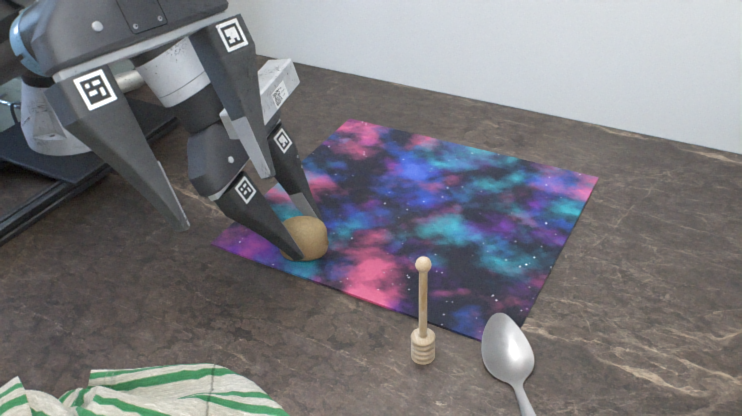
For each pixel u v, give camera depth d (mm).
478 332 619
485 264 690
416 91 992
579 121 904
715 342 600
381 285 673
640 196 770
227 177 602
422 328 579
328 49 1042
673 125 846
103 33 394
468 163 834
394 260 701
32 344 639
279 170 679
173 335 639
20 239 765
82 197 823
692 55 791
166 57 572
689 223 729
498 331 604
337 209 774
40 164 836
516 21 873
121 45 403
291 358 610
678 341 603
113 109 398
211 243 738
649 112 852
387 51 992
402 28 959
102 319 660
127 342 635
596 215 747
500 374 581
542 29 862
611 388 568
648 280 665
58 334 647
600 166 820
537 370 586
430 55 961
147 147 412
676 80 815
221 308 664
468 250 708
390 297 660
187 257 726
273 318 650
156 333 642
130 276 707
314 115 952
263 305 664
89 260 730
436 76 974
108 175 858
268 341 627
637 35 809
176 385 588
